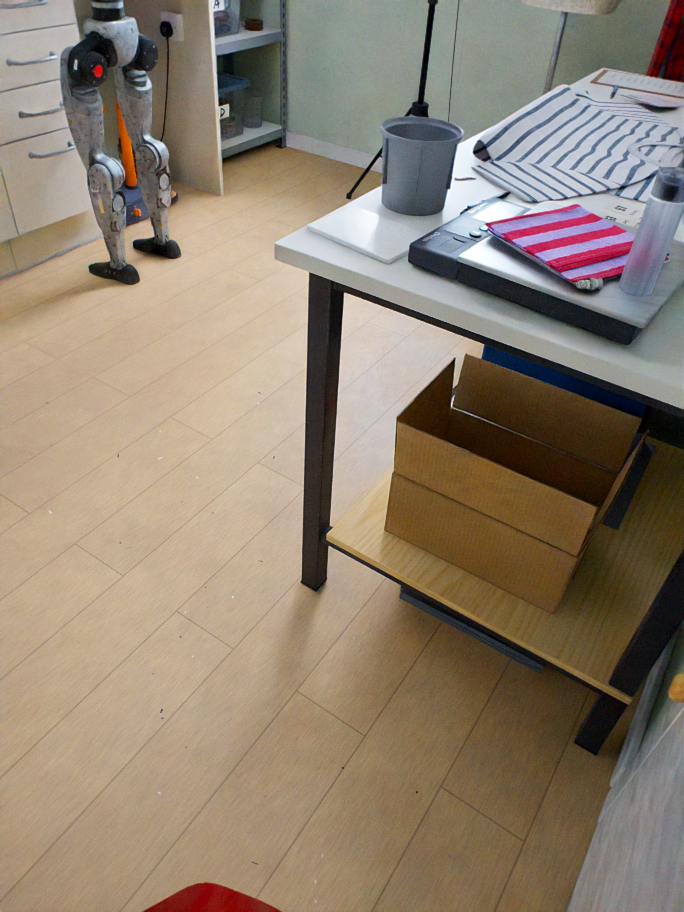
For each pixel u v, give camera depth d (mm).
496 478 1078
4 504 1575
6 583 1411
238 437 1797
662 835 681
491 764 1183
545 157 1239
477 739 1215
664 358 768
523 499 1072
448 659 1333
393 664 1318
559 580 1130
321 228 962
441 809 1122
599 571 1264
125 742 1177
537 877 1055
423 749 1196
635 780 962
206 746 1180
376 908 1012
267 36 3123
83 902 998
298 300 2356
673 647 1295
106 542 1507
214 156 2908
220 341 2137
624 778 1059
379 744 1199
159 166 2328
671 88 1721
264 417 1865
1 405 1843
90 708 1219
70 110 2035
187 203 2931
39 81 2120
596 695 1292
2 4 1918
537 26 2645
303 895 1020
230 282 2426
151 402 1888
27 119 2136
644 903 630
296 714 1232
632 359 763
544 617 1180
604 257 825
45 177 2267
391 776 1158
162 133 2955
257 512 1599
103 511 1575
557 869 1065
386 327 2253
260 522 1576
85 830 1070
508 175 1174
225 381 1980
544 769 1181
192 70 2737
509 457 1351
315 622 1380
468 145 1301
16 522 1536
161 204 2418
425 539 1258
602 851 953
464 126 3005
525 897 1034
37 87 2122
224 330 2186
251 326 2213
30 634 1325
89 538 1513
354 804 1121
